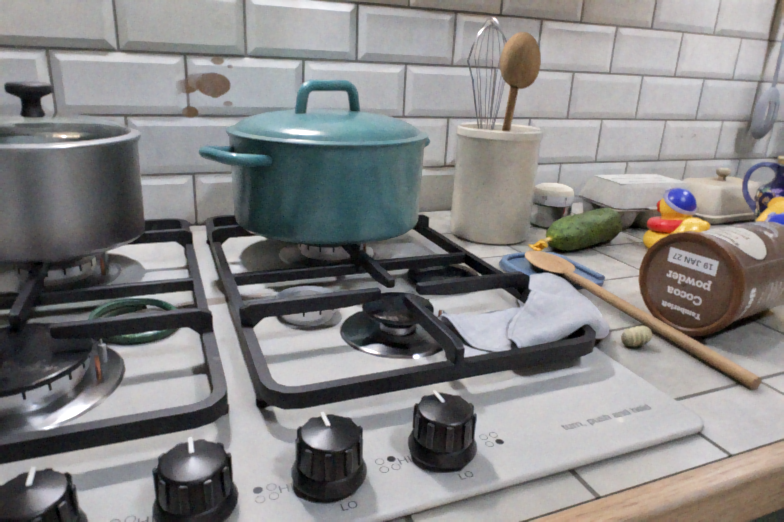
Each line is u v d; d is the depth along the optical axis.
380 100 0.805
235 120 0.741
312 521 0.282
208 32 0.693
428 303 0.485
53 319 0.479
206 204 0.759
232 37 0.705
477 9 0.818
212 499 0.267
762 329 0.540
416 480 0.313
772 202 0.779
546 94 0.907
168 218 0.695
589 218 0.744
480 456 0.335
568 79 0.914
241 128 0.572
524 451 0.341
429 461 0.317
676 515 0.317
